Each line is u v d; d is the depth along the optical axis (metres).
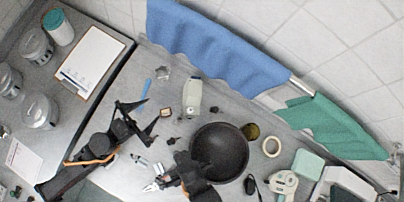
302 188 1.008
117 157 0.867
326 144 0.737
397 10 0.262
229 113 1.007
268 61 0.517
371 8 0.304
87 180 1.619
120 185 0.858
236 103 1.022
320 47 0.487
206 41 0.558
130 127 0.648
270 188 0.958
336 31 0.413
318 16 0.409
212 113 0.992
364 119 0.619
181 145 0.940
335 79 0.553
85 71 0.911
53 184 0.567
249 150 0.895
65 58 0.903
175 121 0.891
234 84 0.687
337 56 0.478
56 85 0.876
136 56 0.974
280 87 0.765
